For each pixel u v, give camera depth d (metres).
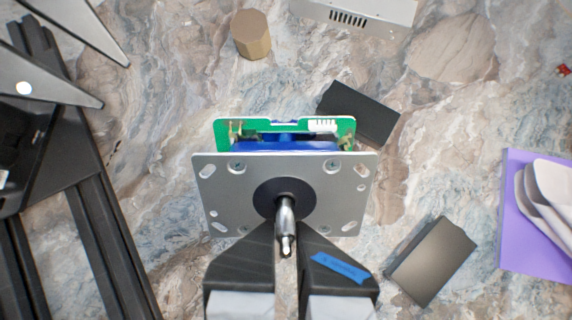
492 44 0.428
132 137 0.406
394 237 0.371
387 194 0.383
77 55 0.435
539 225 0.350
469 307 0.352
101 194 0.355
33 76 0.117
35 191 0.344
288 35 0.436
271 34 0.437
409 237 0.371
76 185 0.355
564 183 0.346
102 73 0.428
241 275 0.098
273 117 0.409
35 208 0.387
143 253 0.372
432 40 0.431
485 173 0.387
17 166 0.342
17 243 0.361
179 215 0.382
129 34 0.441
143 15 0.448
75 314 0.358
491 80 0.415
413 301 0.343
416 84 0.416
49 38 0.424
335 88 0.390
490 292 0.355
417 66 0.422
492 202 0.379
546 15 0.437
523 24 0.434
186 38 0.438
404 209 0.379
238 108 0.412
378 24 0.408
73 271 0.369
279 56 0.429
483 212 0.376
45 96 0.120
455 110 0.407
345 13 0.408
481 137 0.398
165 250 0.372
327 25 0.439
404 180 0.387
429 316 0.351
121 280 0.327
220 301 0.092
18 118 0.337
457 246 0.344
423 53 0.426
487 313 0.350
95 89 0.422
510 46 0.427
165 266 0.368
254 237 0.129
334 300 0.096
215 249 0.372
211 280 0.095
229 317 0.090
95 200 0.347
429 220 0.375
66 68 0.428
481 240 0.369
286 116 0.409
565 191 0.341
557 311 0.350
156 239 0.375
